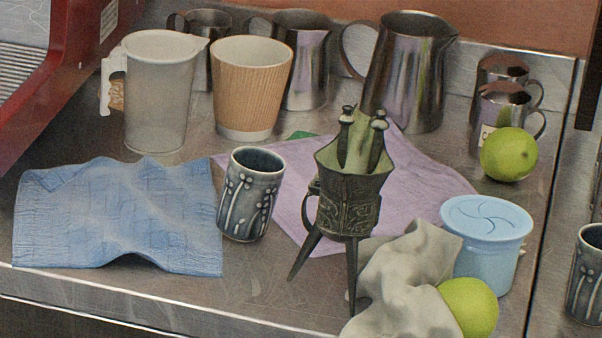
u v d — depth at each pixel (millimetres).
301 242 1665
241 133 1871
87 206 1723
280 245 1661
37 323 1642
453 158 1848
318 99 1960
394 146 1871
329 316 1539
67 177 1774
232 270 1614
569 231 1695
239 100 1843
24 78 1729
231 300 1563
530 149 1754
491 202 1588
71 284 1599
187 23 1984
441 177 1785
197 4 2082
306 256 1569
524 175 1766
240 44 1898
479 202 1587
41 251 1640
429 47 1852
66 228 1676
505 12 1943
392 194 1756
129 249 1610
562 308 1557
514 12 1938
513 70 1866
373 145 1520
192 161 1804
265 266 1622
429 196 1748
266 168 1662
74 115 1940
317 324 1526
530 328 1524
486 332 1465
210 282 1593
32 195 1743
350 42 2025
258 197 1621
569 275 1527
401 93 1878
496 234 1529
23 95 1685
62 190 1761
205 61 1988
